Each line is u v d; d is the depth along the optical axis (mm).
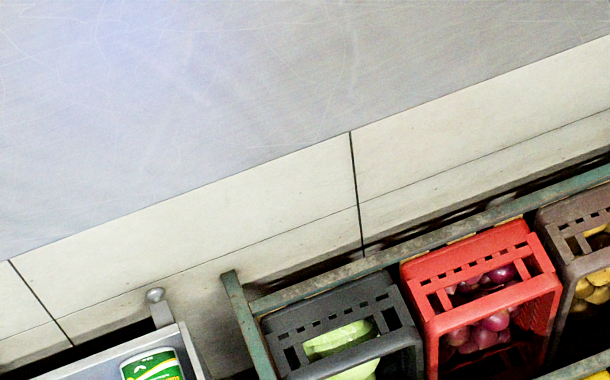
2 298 2010
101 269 2053
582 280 2455
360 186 2149
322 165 2031
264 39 204
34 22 179
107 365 2114
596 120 2280
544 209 2272
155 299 2183
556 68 2048
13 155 205
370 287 2224
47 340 2205
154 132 215
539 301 2404
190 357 2083
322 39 210
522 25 231
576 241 2342
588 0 233
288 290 2210
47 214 225
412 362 2332
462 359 2681
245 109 220
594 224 2247
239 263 2231
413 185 2225
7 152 204
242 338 2539
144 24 189
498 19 226
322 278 2216
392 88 233
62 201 224
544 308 2348
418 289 2222
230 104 217
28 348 2204
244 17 197
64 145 209
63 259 1976
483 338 2472
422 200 2294
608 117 2289
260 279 2324
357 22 210
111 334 2285
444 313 2191
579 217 2257
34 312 2094
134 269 2097
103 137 211
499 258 2239
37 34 181
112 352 2101
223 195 1993
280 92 220
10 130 199
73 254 1974
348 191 2148
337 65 219
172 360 2117
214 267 2206
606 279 2423
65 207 226
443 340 2548
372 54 220
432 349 2240
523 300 2196
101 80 197
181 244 2083
